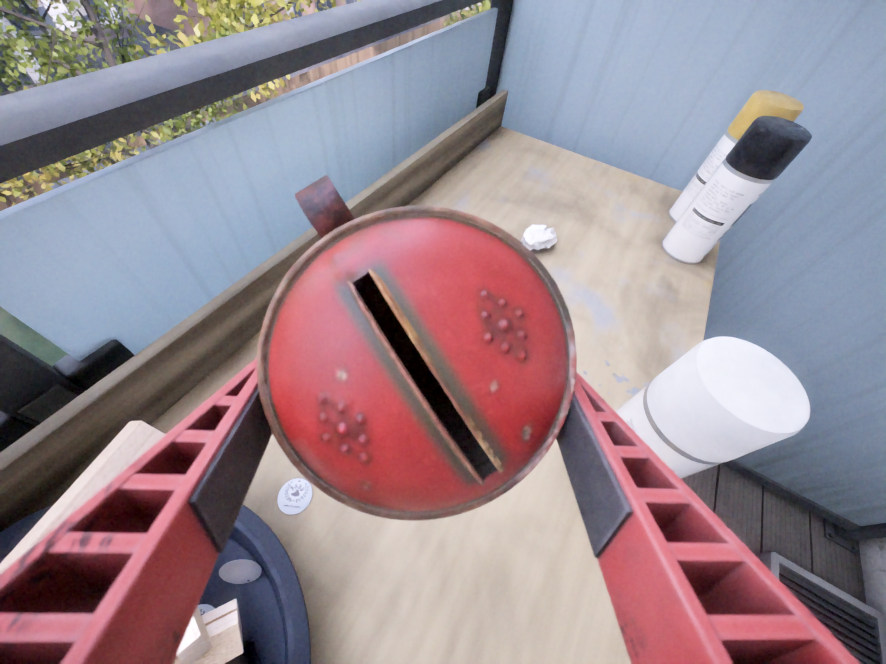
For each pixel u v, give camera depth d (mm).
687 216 531
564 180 678
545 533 322
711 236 520
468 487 89
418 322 78
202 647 210
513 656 271
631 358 446
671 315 495
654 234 602
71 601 61
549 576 303
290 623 242
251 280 377
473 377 79
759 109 480
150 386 329
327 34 368
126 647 52
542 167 700
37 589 55
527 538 319
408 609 282
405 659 265
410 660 265
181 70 279
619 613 73
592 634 283
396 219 89
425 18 480
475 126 675
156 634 58
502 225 581
